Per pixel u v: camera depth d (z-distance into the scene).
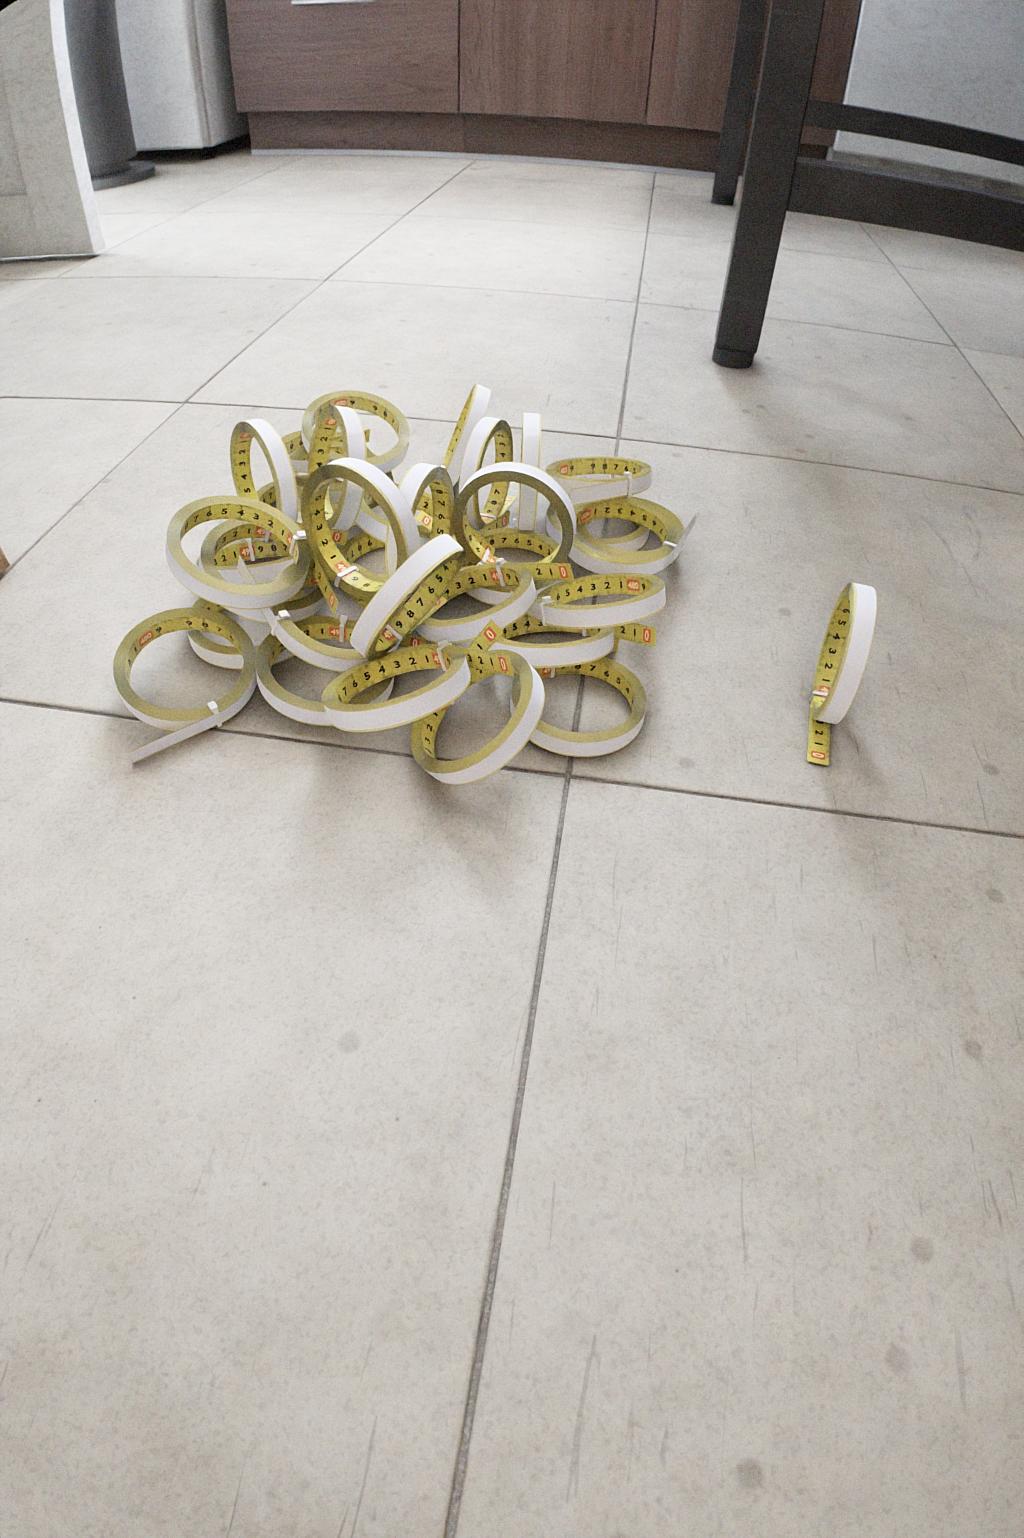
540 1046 0.350
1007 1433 0.248
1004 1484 0.236
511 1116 0.330
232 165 1.806
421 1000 0.363
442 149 1.875
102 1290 0.274
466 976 0.372
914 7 1.431
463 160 1.858
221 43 1.739
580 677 0.522
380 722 0.416
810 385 0.888
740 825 0.440
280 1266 0.286
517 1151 0.320
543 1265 0.291
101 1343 0.262
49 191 1.120
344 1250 0.291
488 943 0.384
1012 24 1.396
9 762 0.451
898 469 0.751
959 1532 0.225
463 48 1.652
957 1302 0.282
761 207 0.779
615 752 0.475
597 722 0.492
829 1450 0.249
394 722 0.416
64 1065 0.333
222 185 1.620
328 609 0.560
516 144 1.846
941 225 0.754
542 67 1.664
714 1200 0.309
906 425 0.828
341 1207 0.302
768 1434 0.253
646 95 1.680
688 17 1.545
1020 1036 0.359
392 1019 0.356
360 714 0.416
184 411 0.780
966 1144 0.324
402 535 0.443
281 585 0.466
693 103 1.678
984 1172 0.316
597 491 0.588
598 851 0.424
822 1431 0.253
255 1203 0.301
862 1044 0.355
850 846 0.433
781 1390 0.262
